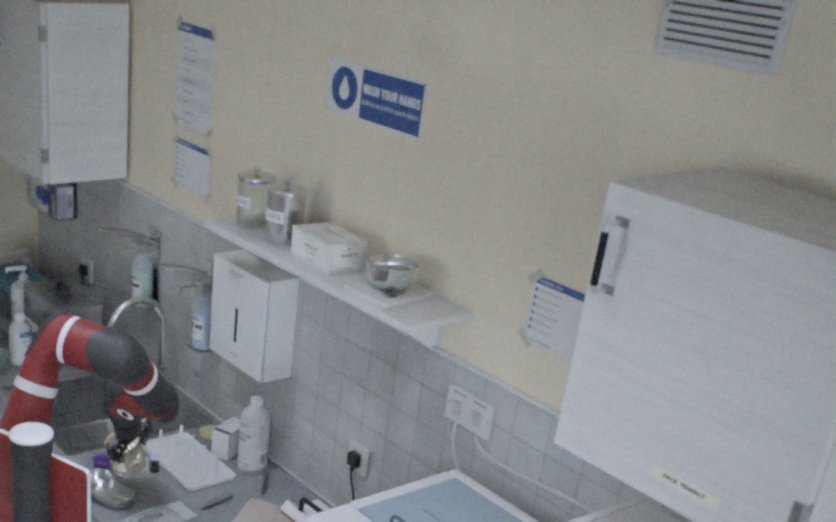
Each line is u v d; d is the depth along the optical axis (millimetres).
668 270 1605
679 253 1584
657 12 1886
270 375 2994
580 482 2232
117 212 3731
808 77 1692
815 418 1460
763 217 1526
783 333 1475
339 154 2685
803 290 1439
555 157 2132
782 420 1501
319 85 2697
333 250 2534
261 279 2876
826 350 1429
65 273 4201
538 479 2329
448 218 2412
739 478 1575
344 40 2585
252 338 2963
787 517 1523
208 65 3093
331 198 2746
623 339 1697
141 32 3372
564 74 2075
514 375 2339
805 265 1430
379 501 2293
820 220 1539
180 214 3359
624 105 1978
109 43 3384
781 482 1521
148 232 3573
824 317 1423
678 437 1648
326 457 2975
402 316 2342
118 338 2202
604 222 1683
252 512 2920
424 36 2363
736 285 1518
